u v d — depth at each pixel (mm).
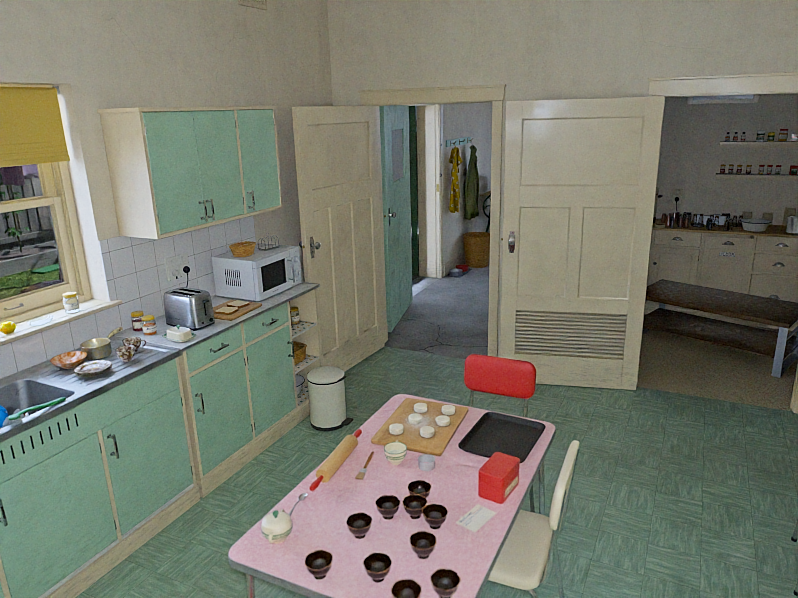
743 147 5772
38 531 2530
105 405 2761
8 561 2427
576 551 2916
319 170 4373
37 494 2508
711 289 5380
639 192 4103
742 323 5765
